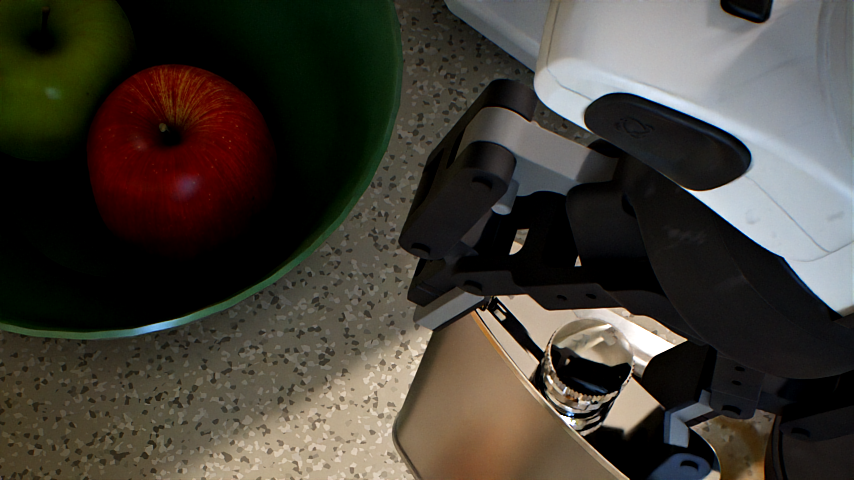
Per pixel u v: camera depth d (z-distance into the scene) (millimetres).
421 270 618
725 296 495
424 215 557
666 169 451
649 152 449
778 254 457
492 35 992
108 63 920
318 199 934
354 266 965
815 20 437
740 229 458
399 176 981
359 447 934
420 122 991
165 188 889
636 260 544
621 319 950
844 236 439
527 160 530
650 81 430
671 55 432
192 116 903
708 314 504
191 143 894
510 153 528
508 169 528
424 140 987
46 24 921
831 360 503
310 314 957
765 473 837
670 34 433
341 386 944
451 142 555
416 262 965
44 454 937
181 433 938
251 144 900
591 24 433
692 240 495
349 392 943
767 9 435
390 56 906
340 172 925
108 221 920
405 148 986
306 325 955
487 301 595
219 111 897
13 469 935
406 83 999
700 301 503
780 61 433
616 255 546
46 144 936
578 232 542
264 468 931
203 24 988
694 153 445
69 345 955
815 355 500
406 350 949
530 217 585
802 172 431
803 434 604
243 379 947
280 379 946
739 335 504
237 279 928
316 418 939
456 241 565
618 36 432
